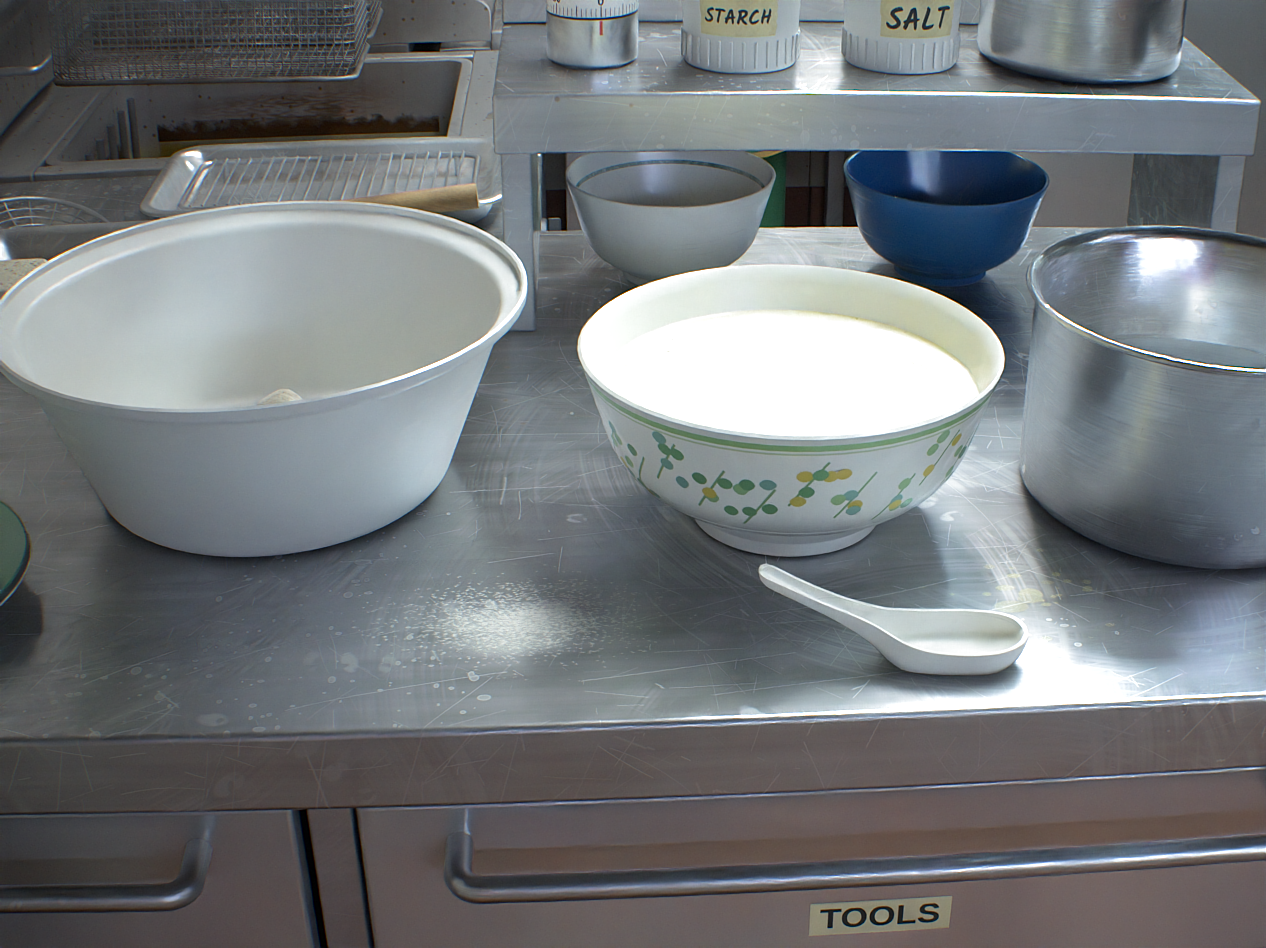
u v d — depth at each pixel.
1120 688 0.866
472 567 0.941
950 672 0.865
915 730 0.848
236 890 0.883
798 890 0.871
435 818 0.875
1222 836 0.944
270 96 1.986
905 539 0.983
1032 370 1.002
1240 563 0.958
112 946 0.893
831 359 0.998
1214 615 0.927
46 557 0.933
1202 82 1.212
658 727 0.830
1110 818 0.927
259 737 0.807
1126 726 0.863
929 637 0.893
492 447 1.060
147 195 1.495
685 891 0.861
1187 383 0.910
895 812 0.907
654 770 0.841
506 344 1.189
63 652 0.856
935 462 0.909
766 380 0.968
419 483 0.968
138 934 0.891
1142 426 0.932
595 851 0.897
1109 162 3.204
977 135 1.170
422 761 0.823
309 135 2.015
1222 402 0.911
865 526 0.925
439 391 0.921
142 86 1.959
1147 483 0.945
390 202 1.460
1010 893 0.944
